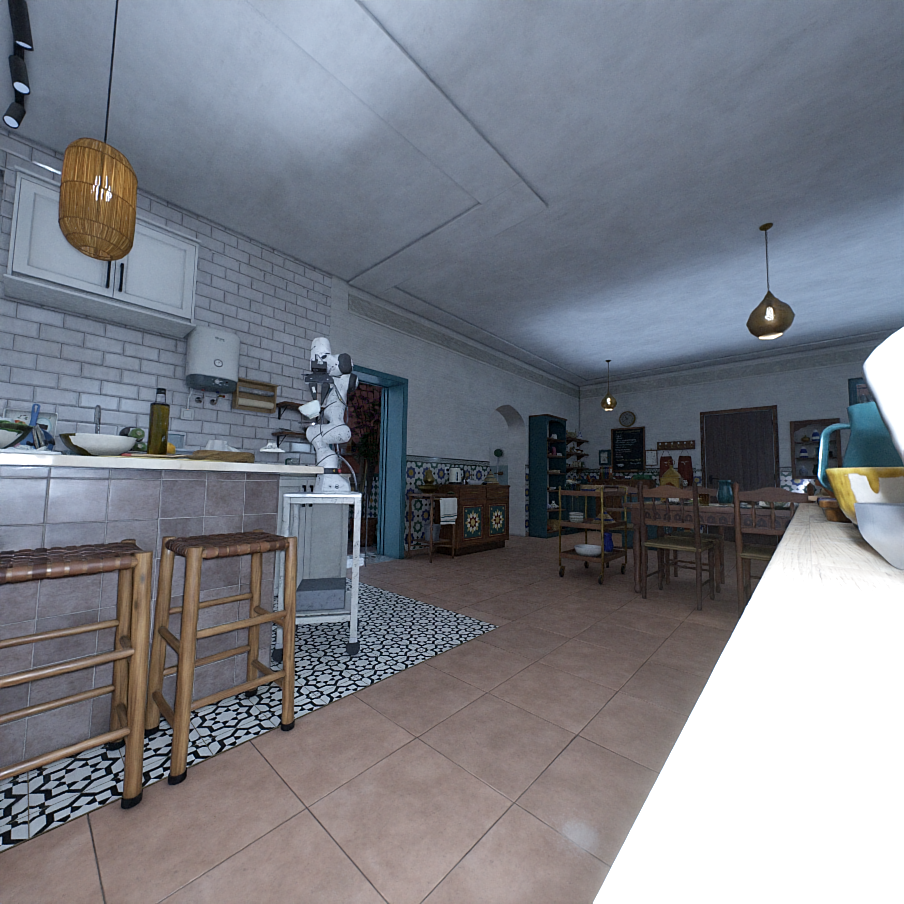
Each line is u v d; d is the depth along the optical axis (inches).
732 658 4.99
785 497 98.61
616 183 106.32
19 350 93.16
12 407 91.91
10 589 46.70
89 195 54.93
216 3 67.46
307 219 123.14
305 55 75.50
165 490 58.31
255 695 63.47
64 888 33.33
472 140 92.60
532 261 144.40
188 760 48.65
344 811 41.55
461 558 180.00
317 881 34.27
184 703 45.71
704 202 112.89
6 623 46.37
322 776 46.39
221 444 78.14
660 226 123.68
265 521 68.85
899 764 3.10
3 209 91.95
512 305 180.51
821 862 2.28
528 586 133.15
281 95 83.46
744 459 246.88
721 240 130.22
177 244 106.54
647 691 66.73
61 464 41.06
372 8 67.81
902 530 9.81
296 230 128.67
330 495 79.25
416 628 93.50
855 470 14.86
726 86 80.04
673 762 3.13
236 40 73.11
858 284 156.86
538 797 43.85
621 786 45.65
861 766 3.07
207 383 113.95
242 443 129.38
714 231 125.68
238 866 35.48
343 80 79.18
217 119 89.29
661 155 97.05
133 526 55.39
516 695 64.79
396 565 162.79
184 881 34.08
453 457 206.05
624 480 279.50
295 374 143.46
